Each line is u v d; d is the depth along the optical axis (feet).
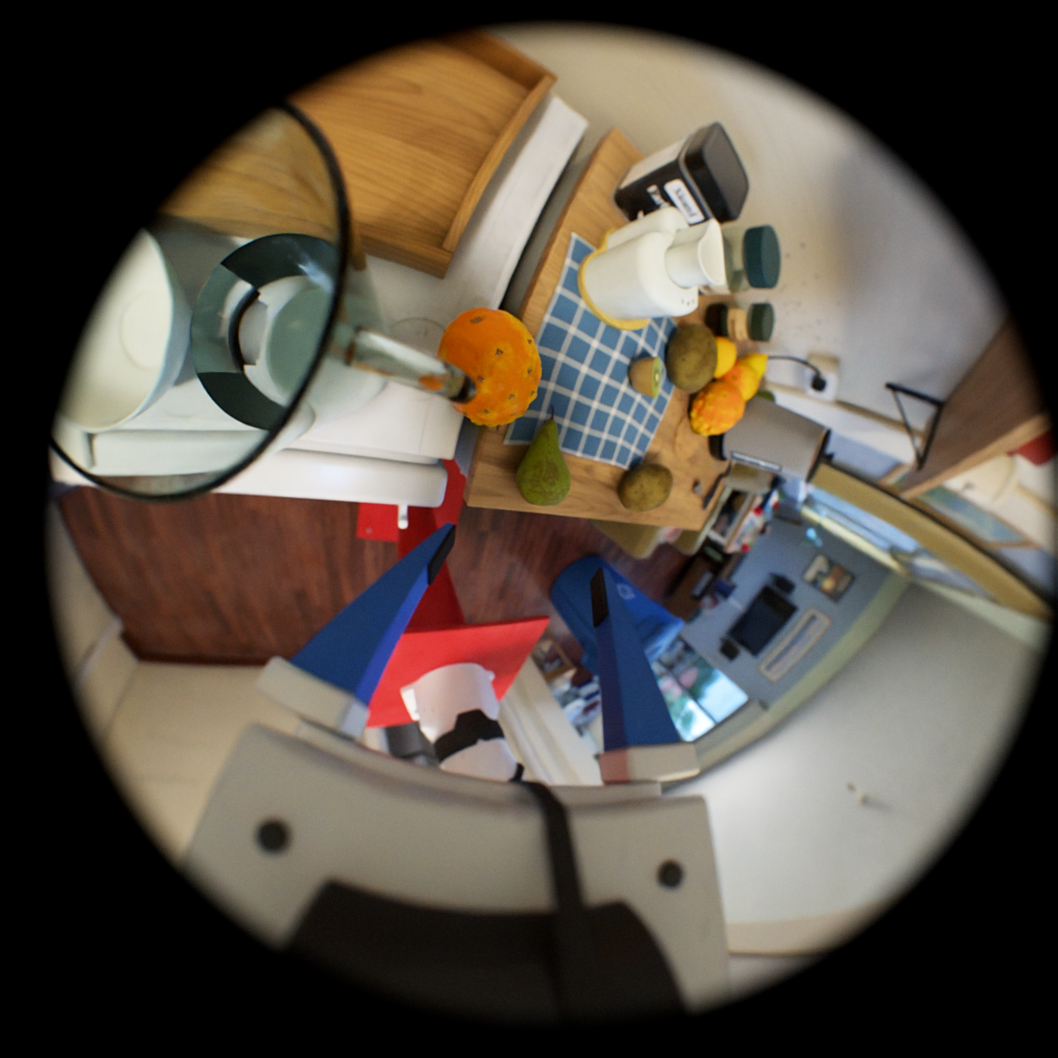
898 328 0.404
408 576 0.287
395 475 0.744
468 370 0.427
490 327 0.392
